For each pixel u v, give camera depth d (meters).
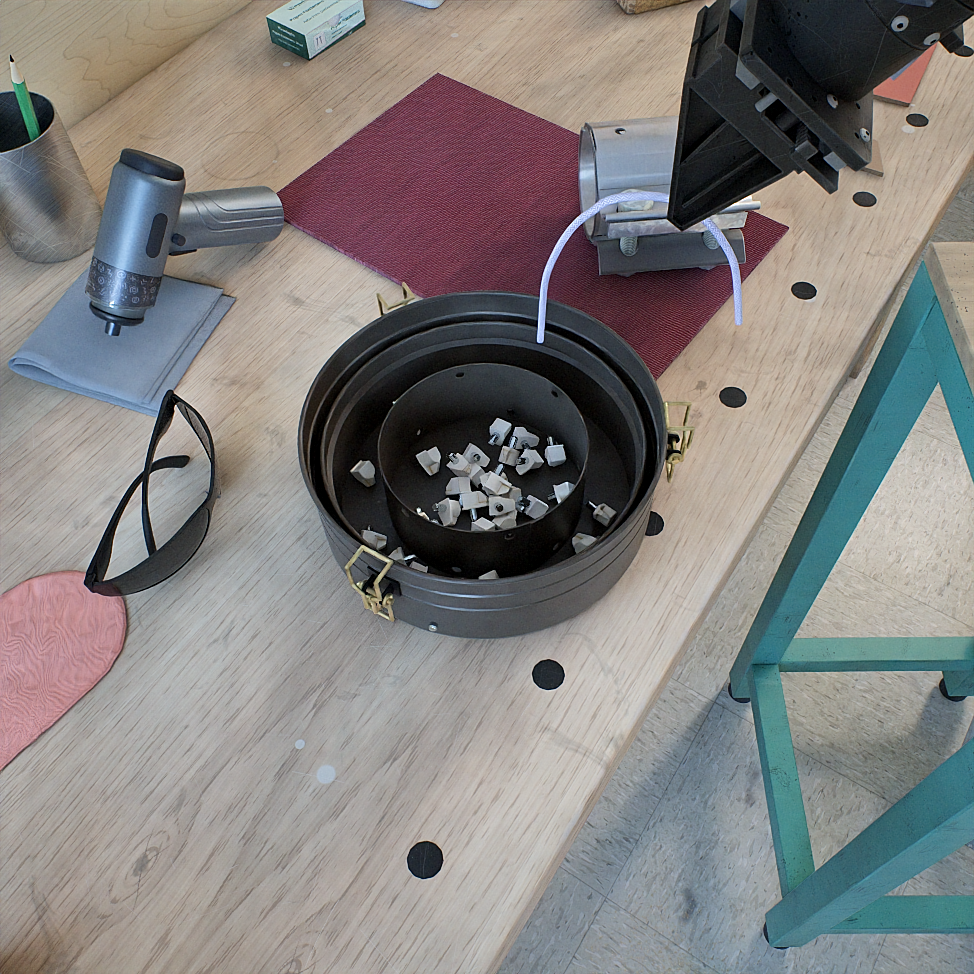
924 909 1.032
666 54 0.867
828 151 0.388
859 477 0.852
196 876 0.479
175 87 0.861
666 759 1.271
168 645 0.551
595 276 0.704
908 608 1.384
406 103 0.831
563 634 0.548
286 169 0.791
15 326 0.699
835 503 0.887
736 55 0.382
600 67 0.859
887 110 0.811
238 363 0.672
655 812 1.233
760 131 0.407
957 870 1.182
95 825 0.495
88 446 0.634
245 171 0.791
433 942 0.459
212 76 0.869
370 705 0.527
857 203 0.746
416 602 0.518
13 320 0.702
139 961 0.458
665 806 1.237
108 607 0.564
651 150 0.658
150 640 0.553
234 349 0.679
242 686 0.536
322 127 0.822
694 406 0.638
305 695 0.532
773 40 0.369
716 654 1.353
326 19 0.869
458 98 0.833
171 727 0.523
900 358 0.724
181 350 0.675
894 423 0.786
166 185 0.615
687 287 0.695
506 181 0.768
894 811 0.747
